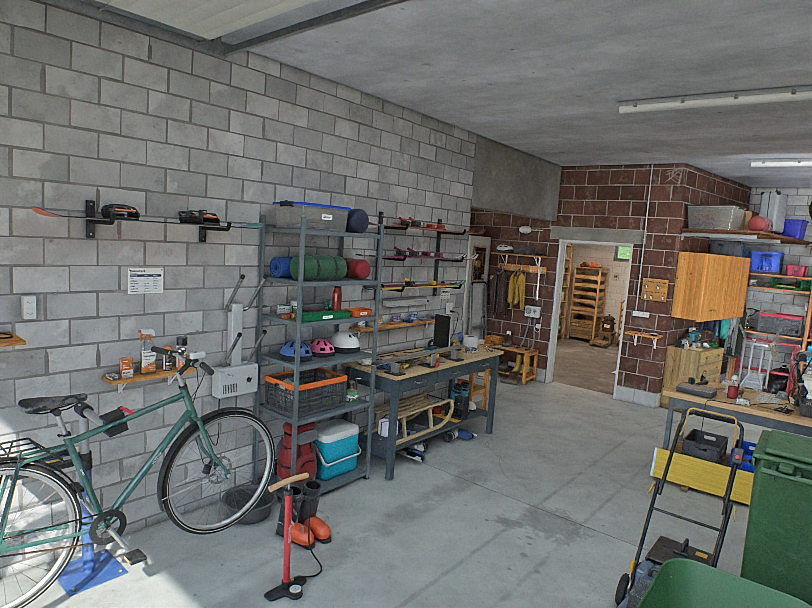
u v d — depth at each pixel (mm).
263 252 3637
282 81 3610
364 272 3911
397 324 4737
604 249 11352
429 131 4913
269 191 3651
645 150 5691
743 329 7399
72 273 2757
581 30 2709
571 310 11366
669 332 6584
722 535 2692
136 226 2986
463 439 5159
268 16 2510
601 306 11460
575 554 3294
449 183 5262
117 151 2850
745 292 7252
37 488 2746
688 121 4335
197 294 3335
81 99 2676
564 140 5511
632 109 3885
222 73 3262
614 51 2957
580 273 11720
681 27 2562
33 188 2565
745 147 5112
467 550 3272
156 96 2971
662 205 6432
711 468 4216
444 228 4881
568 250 11868
